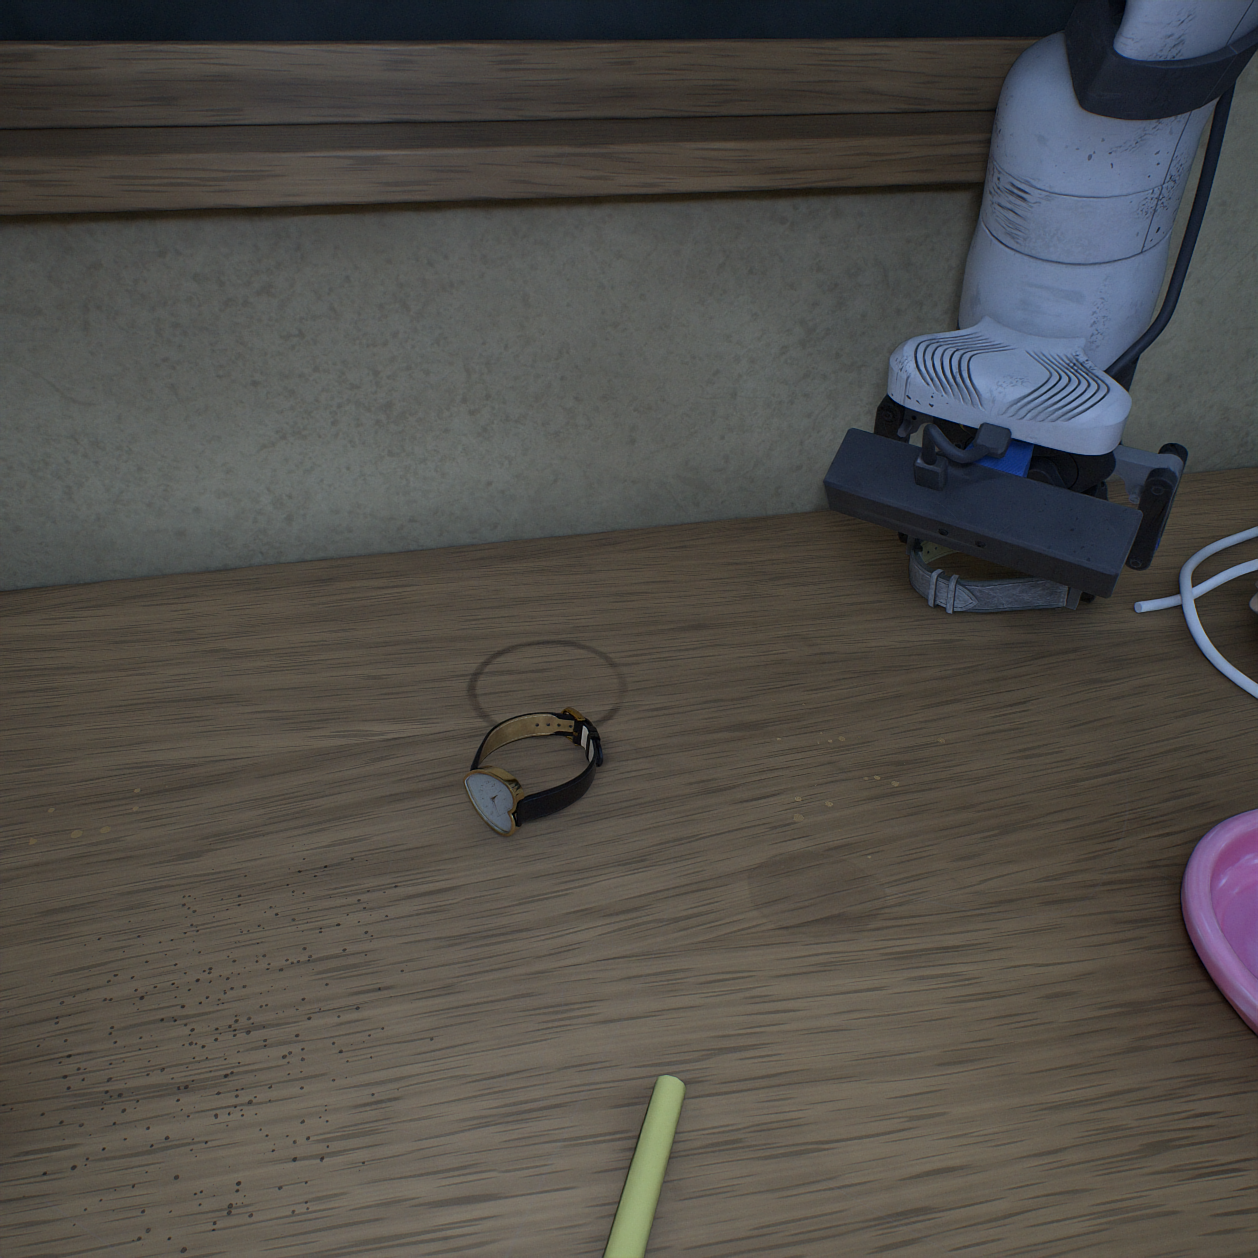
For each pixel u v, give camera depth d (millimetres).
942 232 569
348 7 439
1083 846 424
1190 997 367
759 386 595
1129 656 530
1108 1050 350
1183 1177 316
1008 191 391
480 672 508
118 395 518
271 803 434
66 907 389
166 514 558
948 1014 360
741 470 623
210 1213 302
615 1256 284
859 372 605
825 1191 310
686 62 471
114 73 425
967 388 411
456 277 524
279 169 412
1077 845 424
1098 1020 359
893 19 491
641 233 532
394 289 520
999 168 392
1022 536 431
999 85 509
